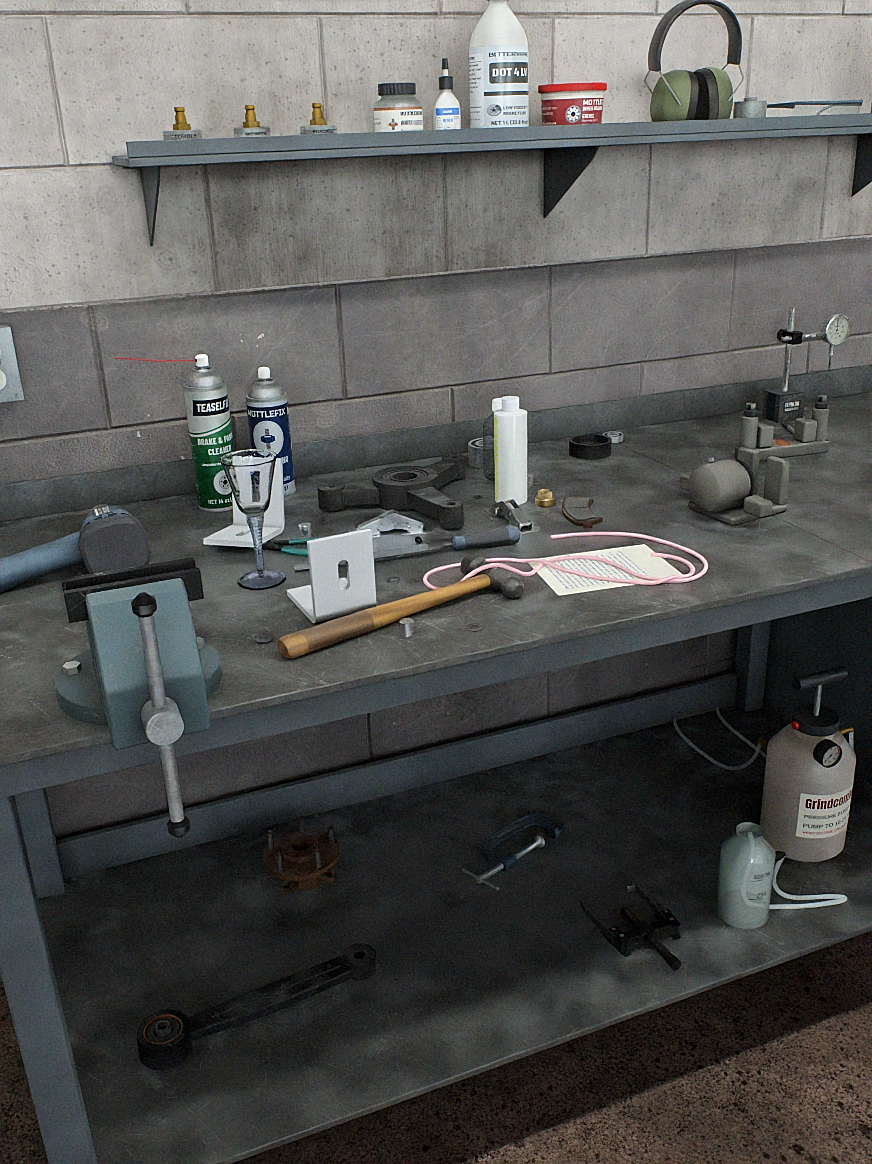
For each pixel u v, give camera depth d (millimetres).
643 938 1714
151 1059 1514
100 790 1942
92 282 1634
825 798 1839
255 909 1838
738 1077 1750
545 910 1811
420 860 1945
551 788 2141
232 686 1167
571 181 1761
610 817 2045
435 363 1897
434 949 1734
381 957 1721
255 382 1705
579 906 1817
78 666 1162
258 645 1257
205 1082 1507
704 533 1545
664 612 1308
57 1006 1214
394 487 1662
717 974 1663
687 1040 1824
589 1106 1708
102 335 1668
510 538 1515
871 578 1441
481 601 1351
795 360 2195
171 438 1765
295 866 1850
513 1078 1763
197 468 1682
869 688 2073
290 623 1310
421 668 1202
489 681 1259
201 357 1630
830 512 1608
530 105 1796
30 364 1643
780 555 1459
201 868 1945
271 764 2060
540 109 1805
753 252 2066
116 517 1430
